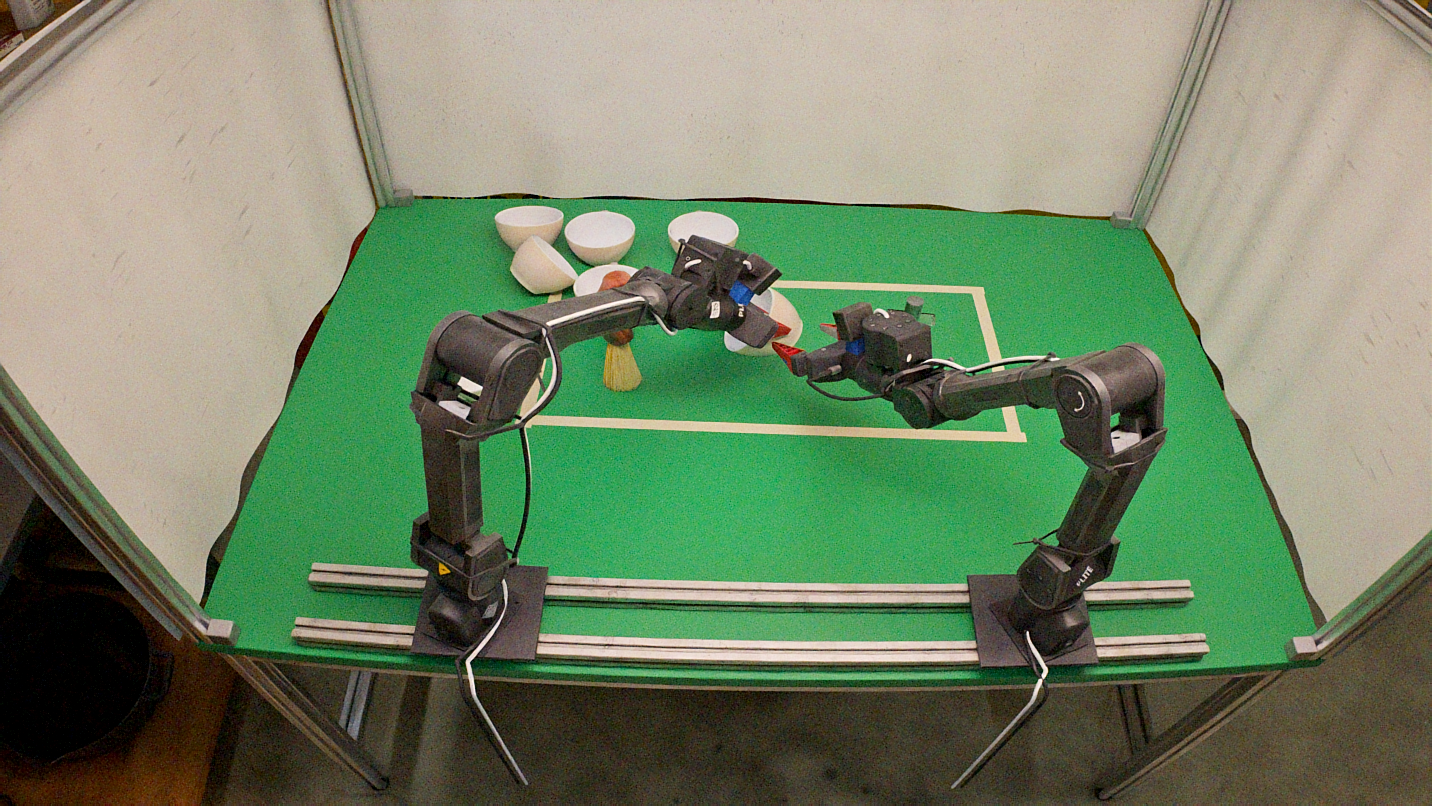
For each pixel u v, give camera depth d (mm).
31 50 698
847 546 1209
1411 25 878
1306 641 1069
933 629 1122
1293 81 1199
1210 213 1478
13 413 707
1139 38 1444
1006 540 1218
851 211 1734
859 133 1628
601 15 1446
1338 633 1020
